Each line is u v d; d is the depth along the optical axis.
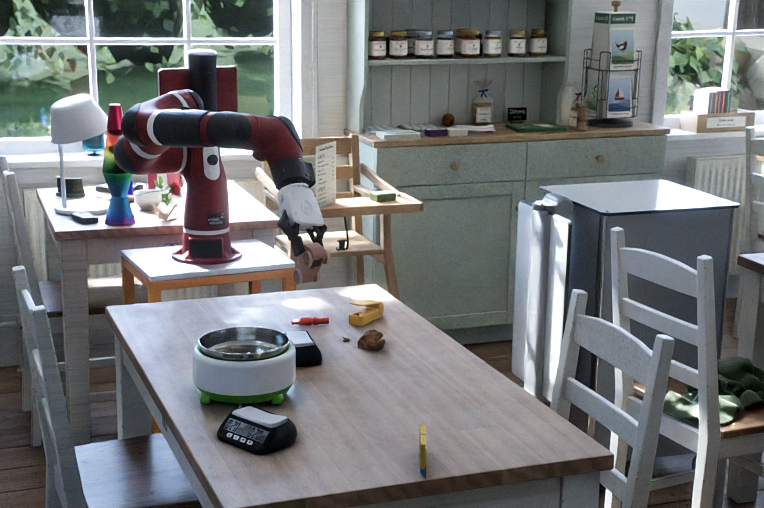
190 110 3.043
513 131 5.152
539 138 5.087
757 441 3.191
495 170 5.053
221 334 2.513
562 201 3.743
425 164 4.940
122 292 3.874
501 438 2.269
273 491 2.035
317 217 2.975
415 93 5.227
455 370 2.627
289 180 2.977
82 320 3.936
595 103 5.302
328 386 2.520
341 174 4.671
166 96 3.263
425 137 4.958
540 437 2.277
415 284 5.061
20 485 3.853
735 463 3.789
